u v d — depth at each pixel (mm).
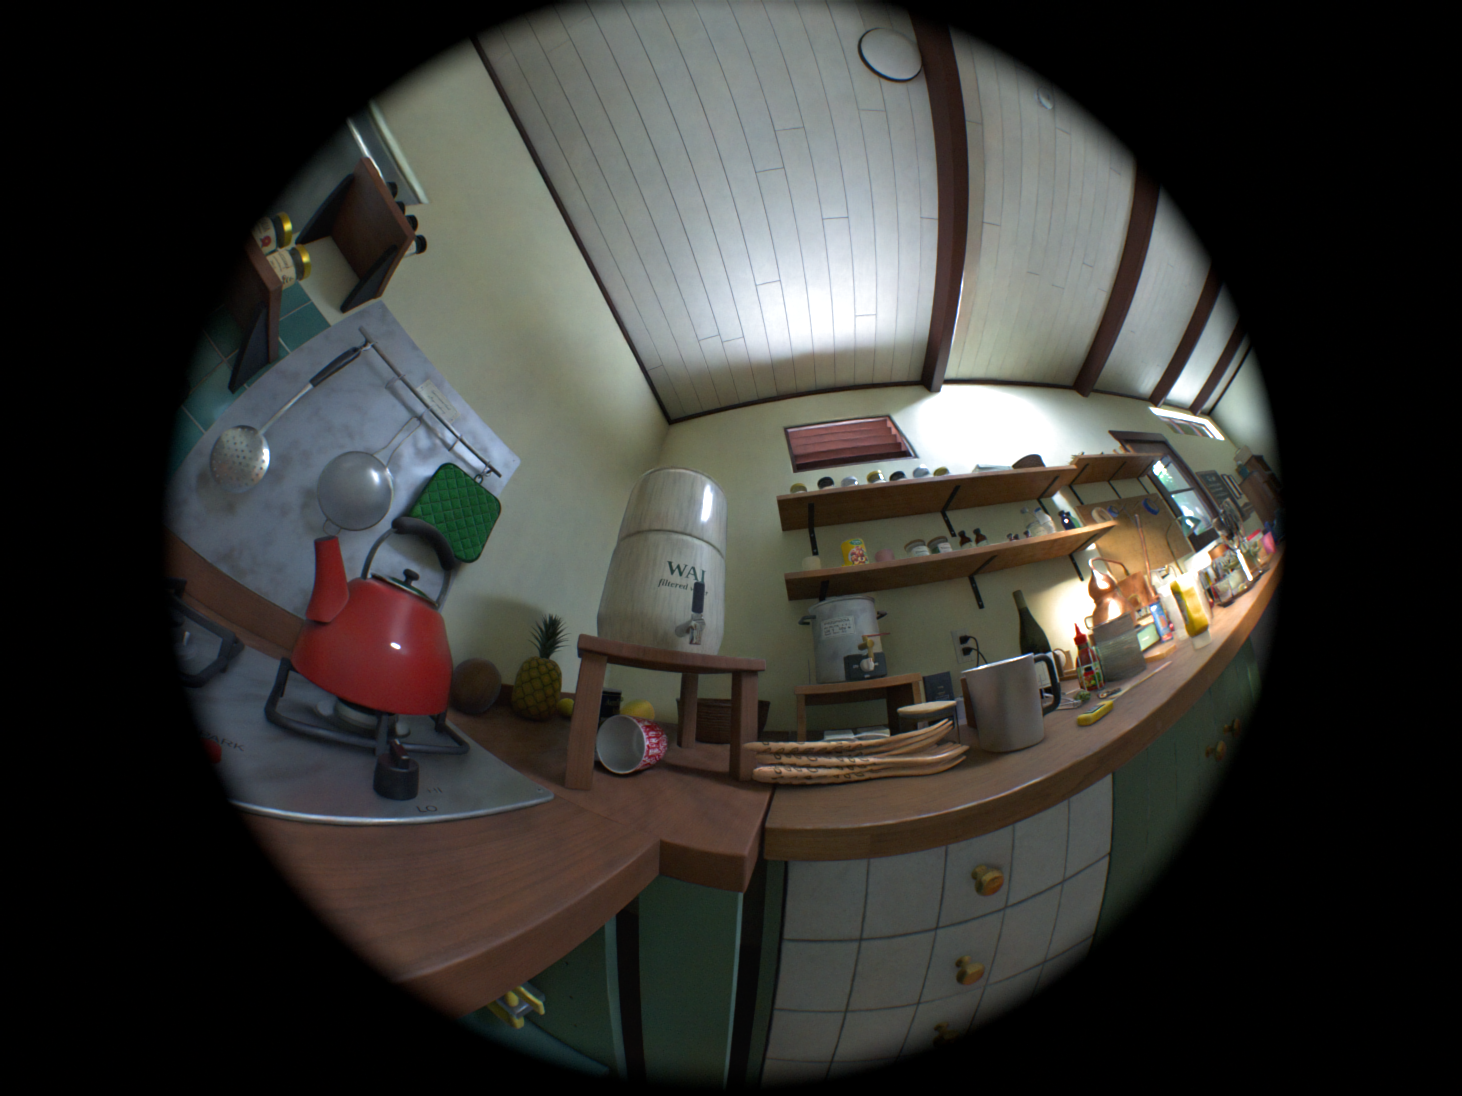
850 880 122
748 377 1526
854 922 86
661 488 500
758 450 1378
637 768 261
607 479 1085
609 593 404
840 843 133
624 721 339
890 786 203
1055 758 102
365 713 97
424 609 186
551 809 139
